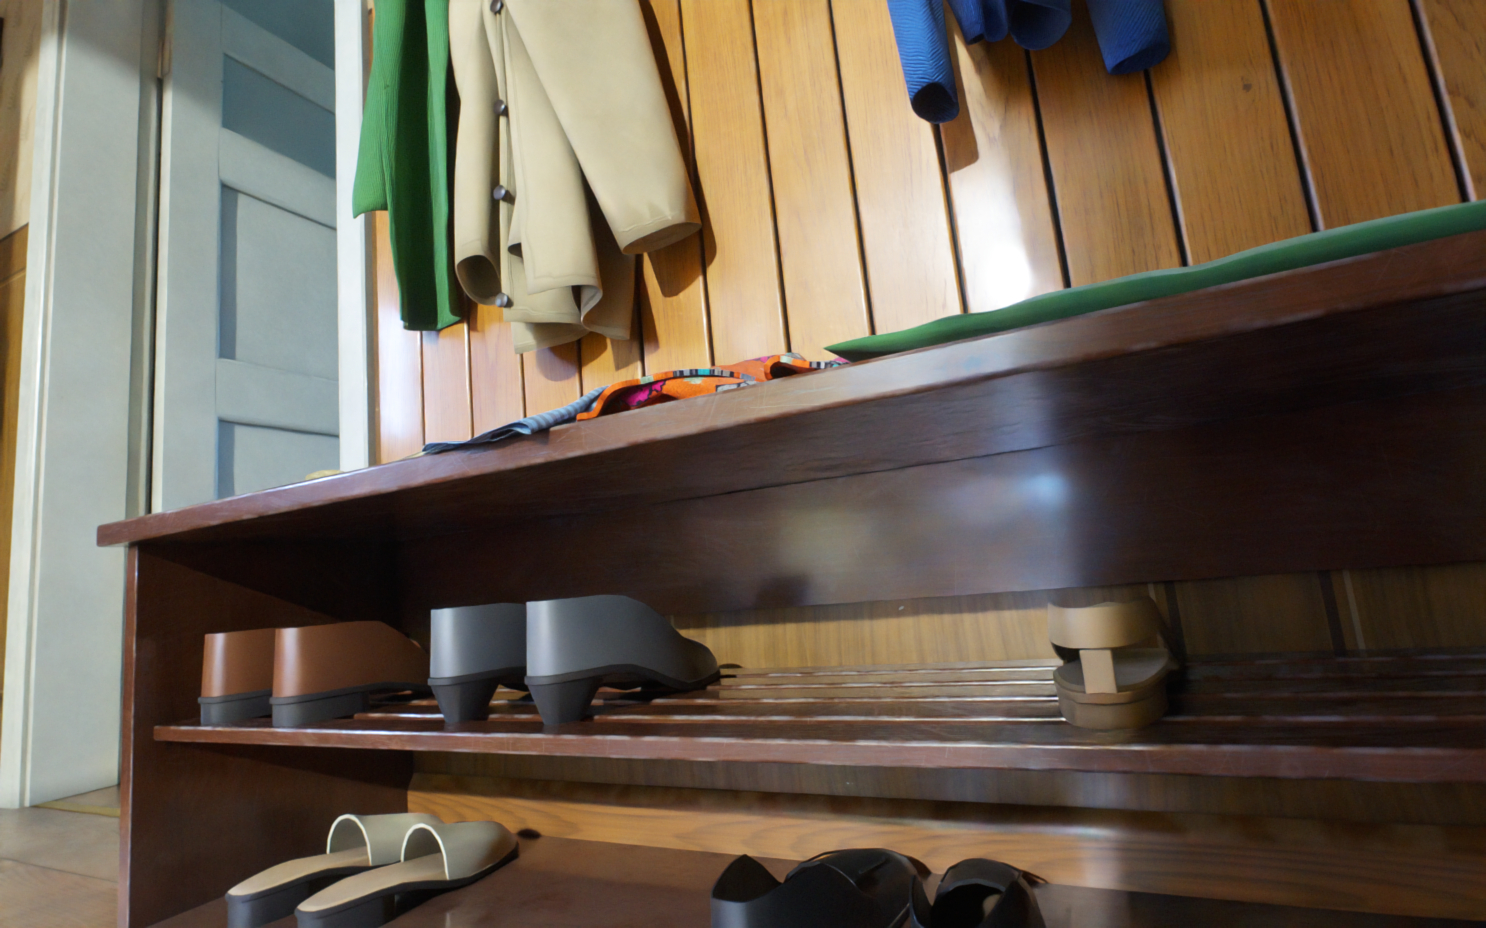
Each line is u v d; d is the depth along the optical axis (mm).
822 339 798
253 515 660
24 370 1677
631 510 880
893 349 437
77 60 1805
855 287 786
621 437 484
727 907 473
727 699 618
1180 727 393
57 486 1646
